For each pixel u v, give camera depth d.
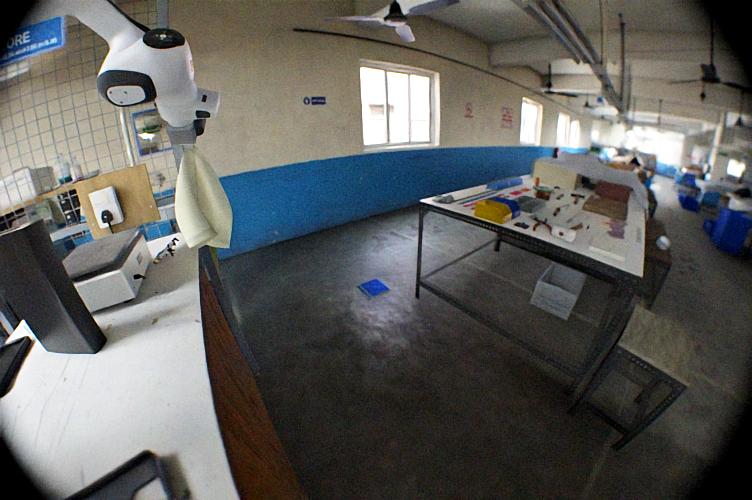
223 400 0.389
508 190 1.769
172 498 0.130
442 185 4.320
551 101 6.207
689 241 2.310
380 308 1.780
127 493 0.121
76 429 0.161
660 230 1.679
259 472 0.343
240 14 1.773
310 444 0.912
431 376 1.230
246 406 0.578
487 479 0.714
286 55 2.207
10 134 0.897
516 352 1.299
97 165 1.538
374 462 0.837
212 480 0.161
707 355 0.835
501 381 1.140
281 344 1.480
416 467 0.805
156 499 0.129
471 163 4.624
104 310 0.385
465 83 3.826
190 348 0.320
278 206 2.788
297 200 2.901
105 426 0.180
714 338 0.911
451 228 3.076
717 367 0.730
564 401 0.952
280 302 1.878
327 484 0.751
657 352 0.575
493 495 0.651
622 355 0.661
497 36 3.405
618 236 0.927
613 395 0.892
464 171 4.570
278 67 2.217
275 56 2.151
